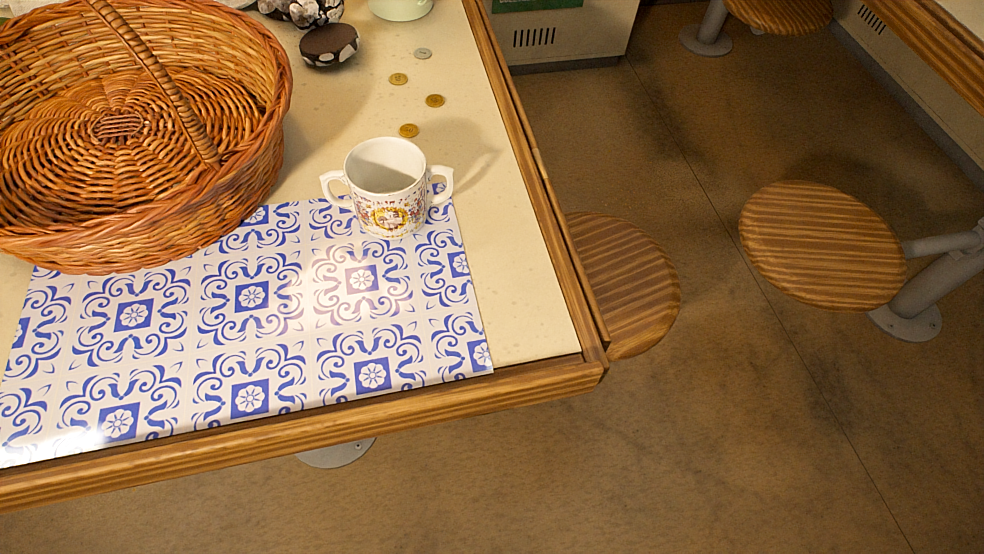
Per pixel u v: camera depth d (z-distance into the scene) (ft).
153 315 1.630
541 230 1.913
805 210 3.387
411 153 1.776
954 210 5.521
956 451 4.105
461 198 1.968
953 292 4.940
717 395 4.241
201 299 1.670
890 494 3.897
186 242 1.689
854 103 6.403
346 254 1.795
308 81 2.277
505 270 1.804
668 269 3.065
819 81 6.604
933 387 4.392
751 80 6.533
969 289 4.970
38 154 1.758
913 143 6.064
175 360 1.556
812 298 3.049
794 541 3.683
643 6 7.305
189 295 1.675
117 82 1.990
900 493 3.905
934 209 5.512
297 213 1.878
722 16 6.515
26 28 1.890
